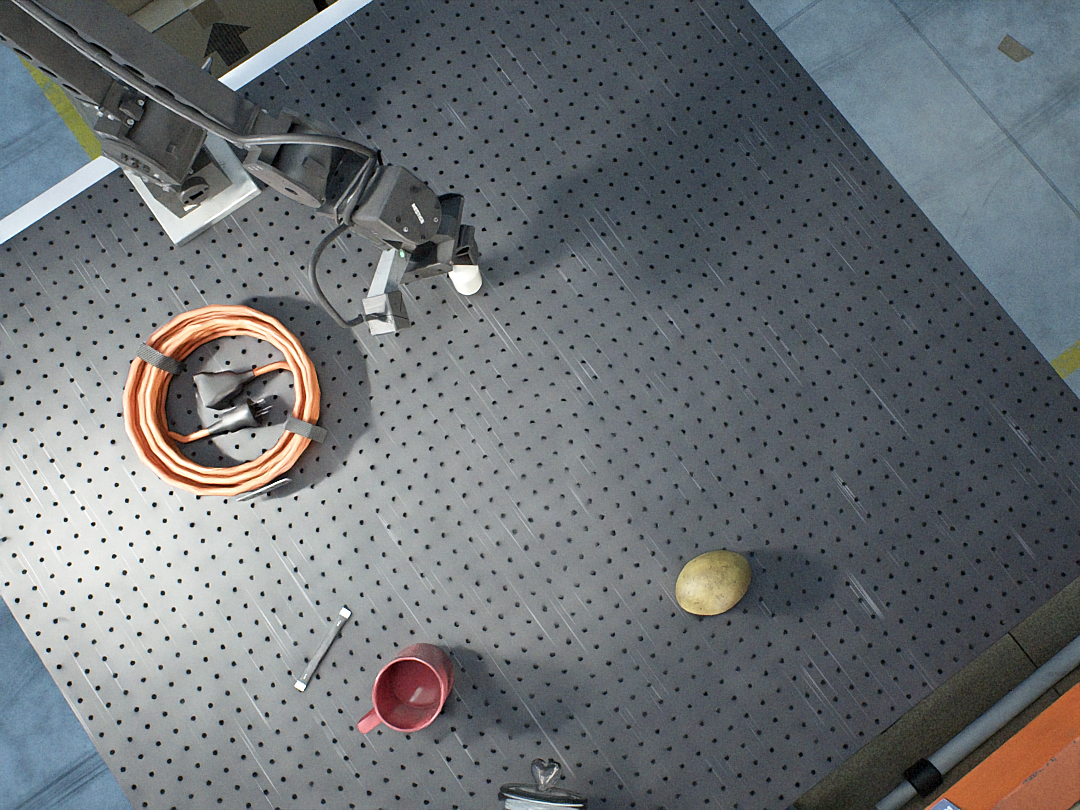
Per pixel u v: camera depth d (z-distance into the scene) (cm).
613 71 108.9
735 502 100.9
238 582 99.6
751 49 109.3
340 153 78.2
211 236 105.7
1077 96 195.9
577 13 110.0
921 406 102.6
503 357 103.5
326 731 97.2
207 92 69.7
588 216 106.1
